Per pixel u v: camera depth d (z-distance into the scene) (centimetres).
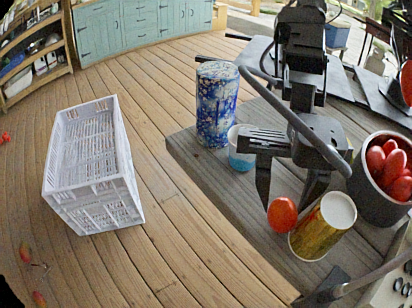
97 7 183.7
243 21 388.3
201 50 261.7
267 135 27.0
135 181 124.4
